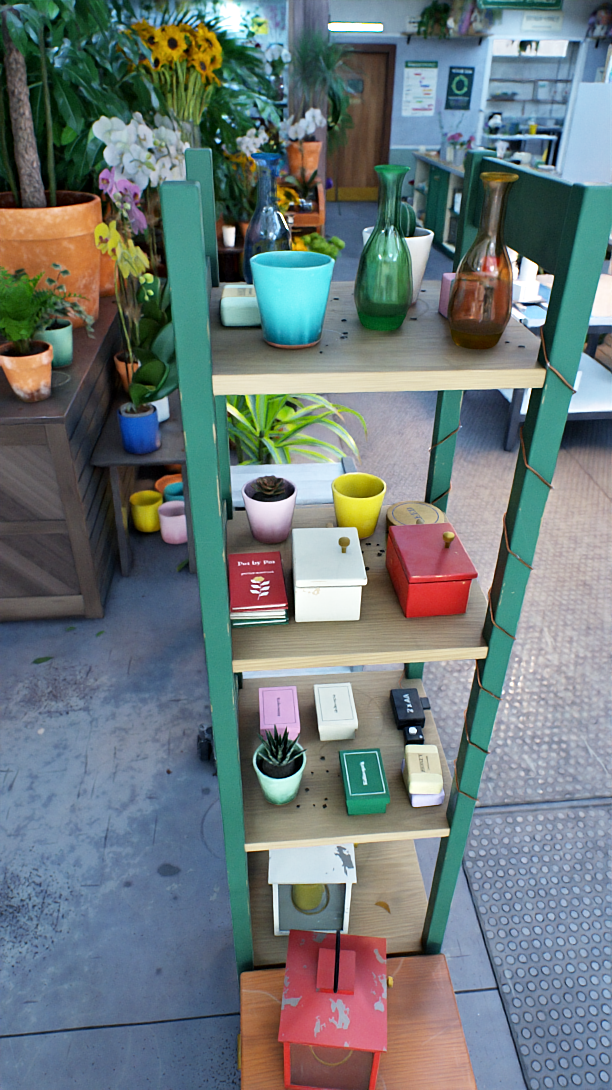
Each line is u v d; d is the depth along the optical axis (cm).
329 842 94.8
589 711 218.8
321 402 265.1
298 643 76.8
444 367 58.7
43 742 206.6
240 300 66.4
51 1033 143.8
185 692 224.1
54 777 196.3
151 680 228.4
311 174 560.6
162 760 201.7
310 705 114.2
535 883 171.6
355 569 78.3
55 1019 146.0
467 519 314.0
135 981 152.3
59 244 258.2
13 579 242.0
